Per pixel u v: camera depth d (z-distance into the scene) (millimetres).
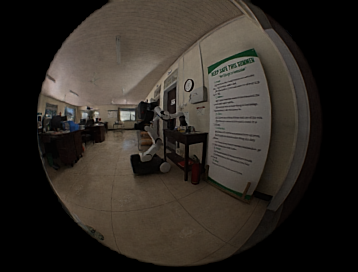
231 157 880
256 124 646
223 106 992
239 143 808
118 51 1328
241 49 686
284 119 429
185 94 1903
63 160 508
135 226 333
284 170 349
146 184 1061
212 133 1151
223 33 804
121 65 2079
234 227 274
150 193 882
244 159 735
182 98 2013
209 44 1133
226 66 875
